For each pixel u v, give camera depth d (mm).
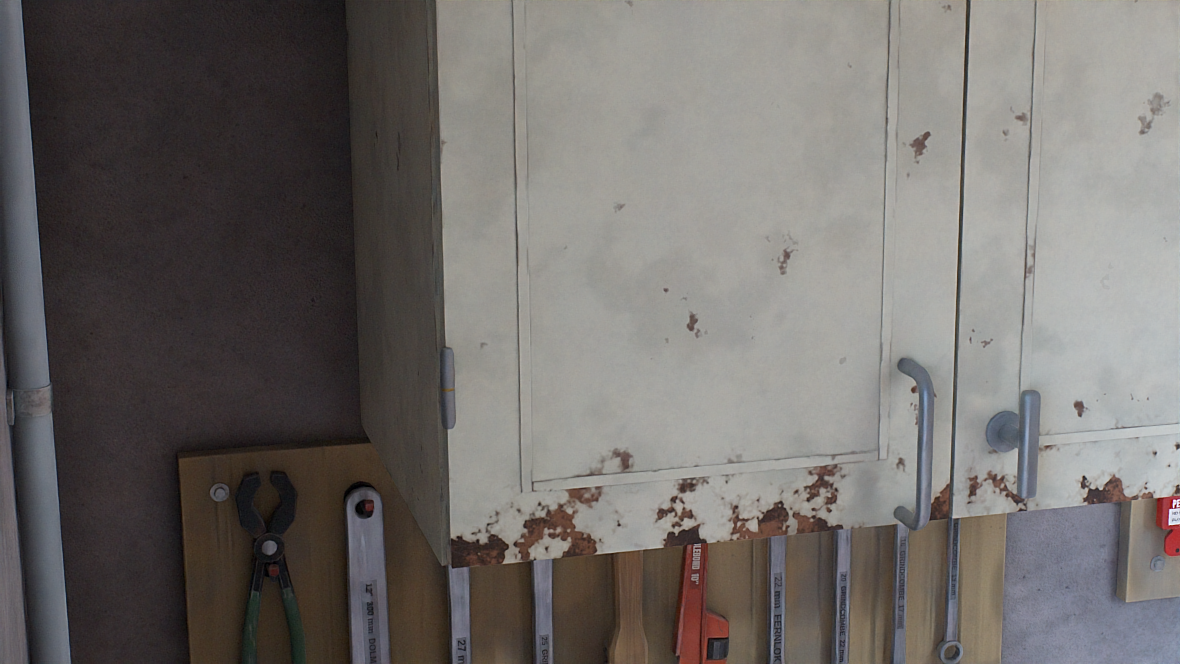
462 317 1125
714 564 1585
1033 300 1224
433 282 1135
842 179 1171
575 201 1128
